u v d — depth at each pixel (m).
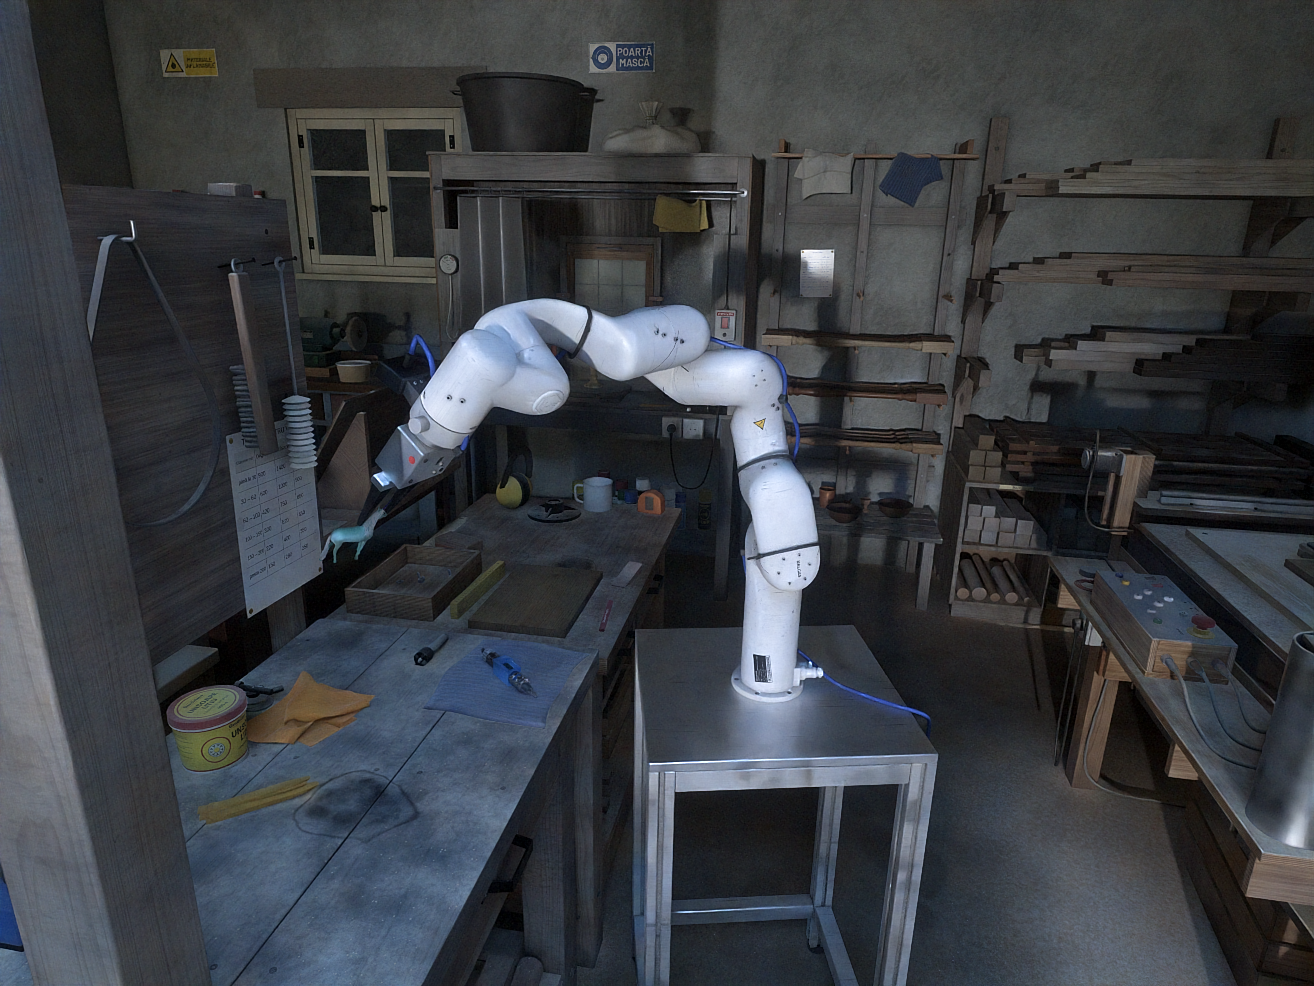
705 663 1.494
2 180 0.465
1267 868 1.198
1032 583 3.592
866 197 3.544
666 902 1.289
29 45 0.475
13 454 0.483
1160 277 3.166
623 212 3.626
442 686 1.326
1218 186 3.018
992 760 2.569
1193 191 3.036
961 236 3.584
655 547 2.071
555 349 3.767
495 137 3.269
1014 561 3.911
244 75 3.928
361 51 3.800
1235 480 3.196
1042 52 3.331
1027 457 3.309
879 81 3.464
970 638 3.353
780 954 1.859
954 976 1.813
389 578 1.832
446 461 1.026
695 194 3.551
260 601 1.330
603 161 3.161
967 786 2.445
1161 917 1.984
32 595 0.503
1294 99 3.229
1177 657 1.569
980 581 3.558
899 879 1.314
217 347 1.193
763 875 2.087
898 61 3.430
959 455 3.574
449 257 3.351
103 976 0.594
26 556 0.496
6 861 0.576
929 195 3.559
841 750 1.250
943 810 2.339
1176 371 3.209
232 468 1.242
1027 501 3.765
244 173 4.071
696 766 1.217
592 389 3.592
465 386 0.902
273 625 1.475
